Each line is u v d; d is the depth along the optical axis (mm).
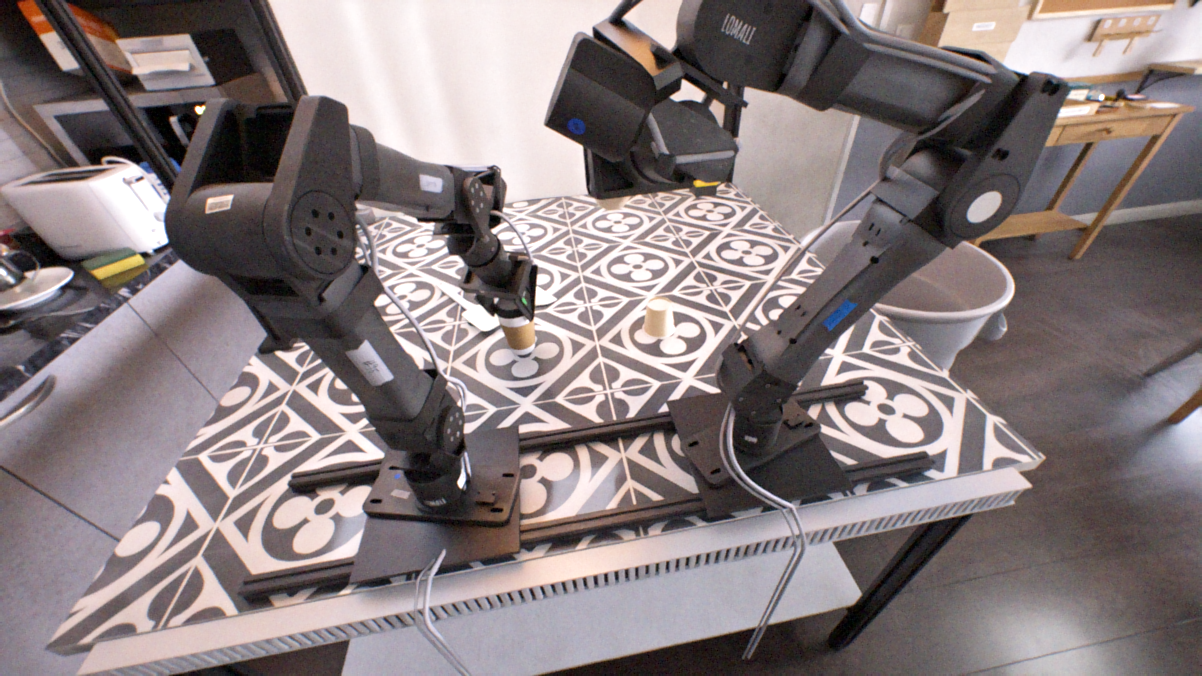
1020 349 1944
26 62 1380
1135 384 1752
